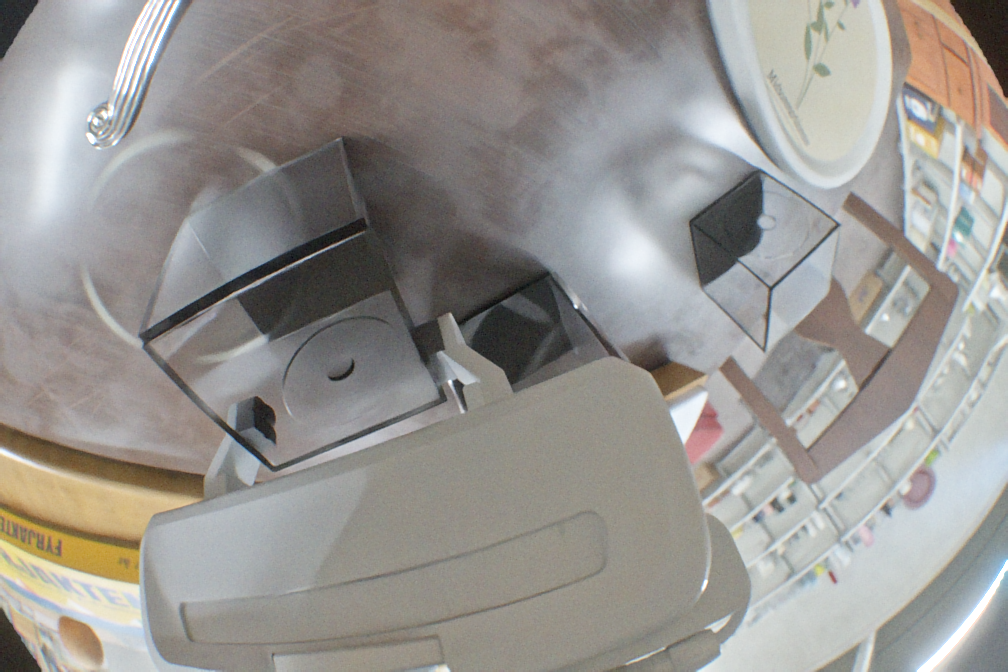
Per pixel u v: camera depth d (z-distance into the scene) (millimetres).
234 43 108
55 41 54
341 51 128
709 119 209
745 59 167
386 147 162
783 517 3128
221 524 113
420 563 96
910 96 943
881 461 2480
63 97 77
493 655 78
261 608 96
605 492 96
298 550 104
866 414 481
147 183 124
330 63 130
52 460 168
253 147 138
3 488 137
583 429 107
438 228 197
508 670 76
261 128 135
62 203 104
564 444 106
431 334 151
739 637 3015
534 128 180
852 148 264
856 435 489
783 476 3247
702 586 78
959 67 406
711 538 93
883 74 208
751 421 3489
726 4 144
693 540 84
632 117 193
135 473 220
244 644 87
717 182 245
